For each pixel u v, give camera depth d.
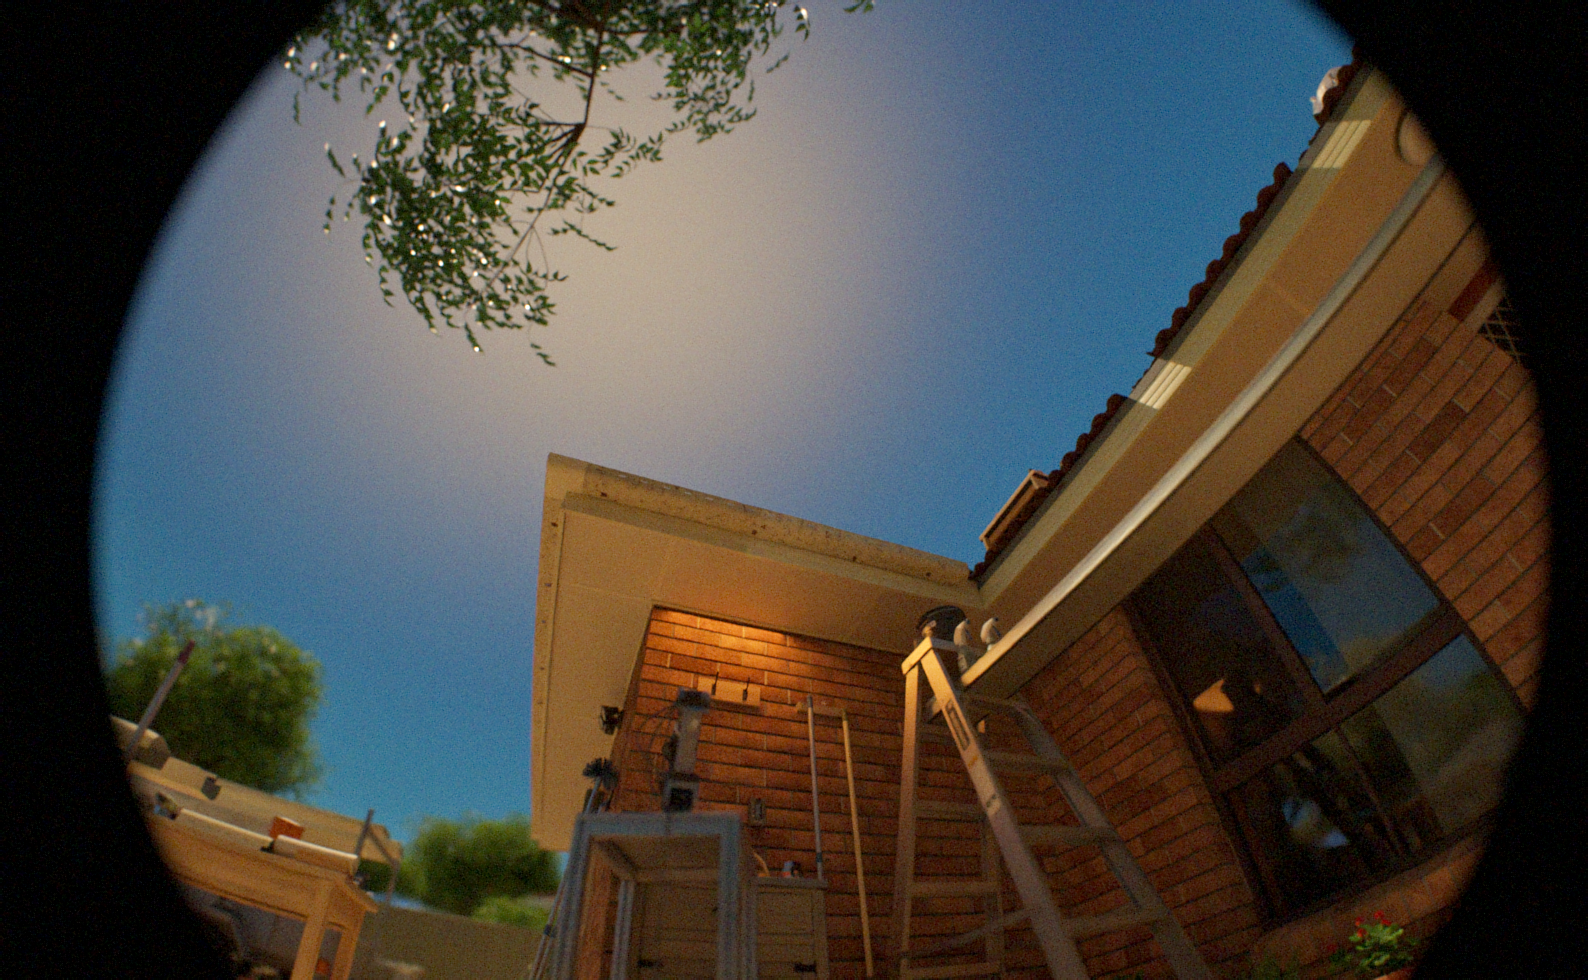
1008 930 2.298
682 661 2.652
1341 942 1.333
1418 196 0.852
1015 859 1.445
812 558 2.747
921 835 2.486
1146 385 2.252
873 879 2.257
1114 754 2.533
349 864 2.095
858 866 2.217
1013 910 2.377
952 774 2.790
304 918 2.170
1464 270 1.679
